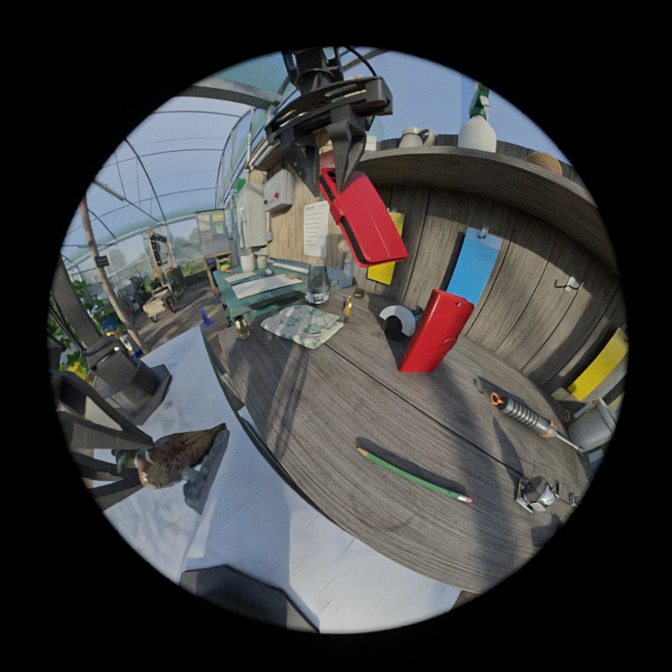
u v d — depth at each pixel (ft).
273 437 0.452
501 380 0.711
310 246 2.314
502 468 0.264
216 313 6.612
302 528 0.300
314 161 0.314
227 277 2.359
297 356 0.816
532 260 0.442
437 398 0.632
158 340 4.238
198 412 0.625
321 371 0.745
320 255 2.258
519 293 0.640
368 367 0.792
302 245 2.446
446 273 1.106
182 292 9.502
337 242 1.903
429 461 0.390
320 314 1.187
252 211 2.535
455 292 1.057
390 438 0.483
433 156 0.365
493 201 0.463
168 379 0.700
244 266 2.574
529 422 0.340
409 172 0.641
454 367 0.822
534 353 0.636
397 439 0.478
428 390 0.675
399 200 1.026
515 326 0.754
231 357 0.745
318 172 0.354
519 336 0.741
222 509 0.272
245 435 0.610
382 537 0.190
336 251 1.999
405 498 0.291
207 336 4.973
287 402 0.583
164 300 5.302
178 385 0.719
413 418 0.551
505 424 0.436
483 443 0.395
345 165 0.267
